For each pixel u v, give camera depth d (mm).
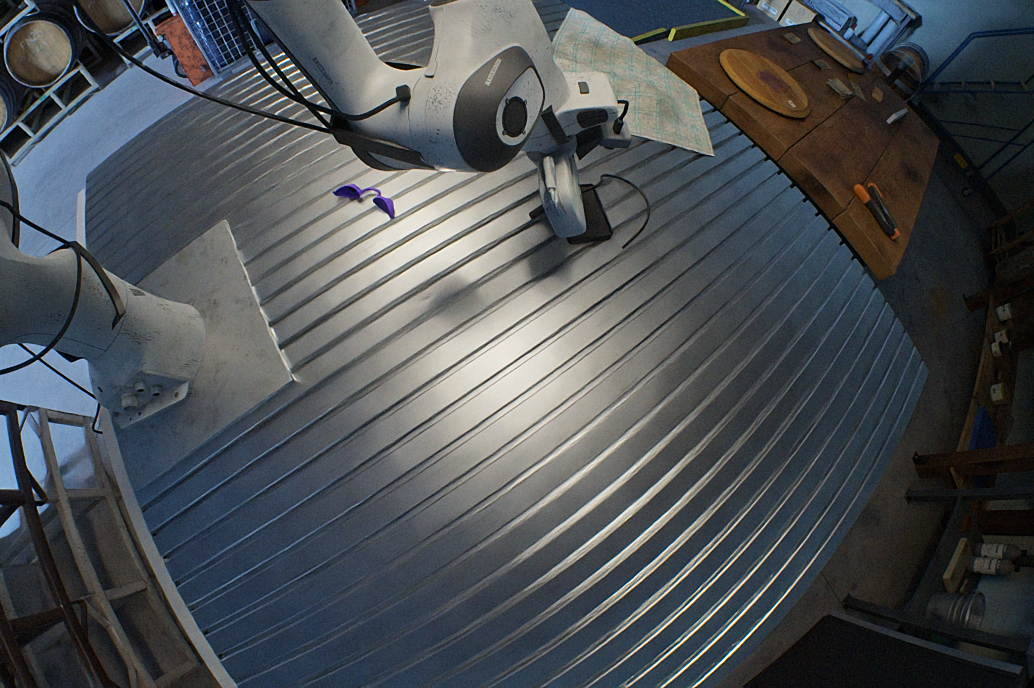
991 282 1679
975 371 1416
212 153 578
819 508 423
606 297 518
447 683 339
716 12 2256
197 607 345
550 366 475
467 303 496
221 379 432
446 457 432
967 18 1321
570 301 505
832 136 709
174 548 360
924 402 1326
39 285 191
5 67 1078
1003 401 1028
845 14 2171
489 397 458
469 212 543
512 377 468
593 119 339
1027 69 1061
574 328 493
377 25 719
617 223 552
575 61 672
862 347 518
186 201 534
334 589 370
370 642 350
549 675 357
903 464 1216
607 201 565
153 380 375
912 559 1056
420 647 353
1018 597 495
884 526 1119
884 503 1155
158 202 535
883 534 1107
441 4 227
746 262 548
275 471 410
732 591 388
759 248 560
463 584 384
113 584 881
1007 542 714
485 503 428
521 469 432
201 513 381
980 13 1177
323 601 372
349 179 558
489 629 366
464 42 231
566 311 500
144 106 1716
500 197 555
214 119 604
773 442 457
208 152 572
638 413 461
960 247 1772
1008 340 1132
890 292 1529
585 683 350
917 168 739
